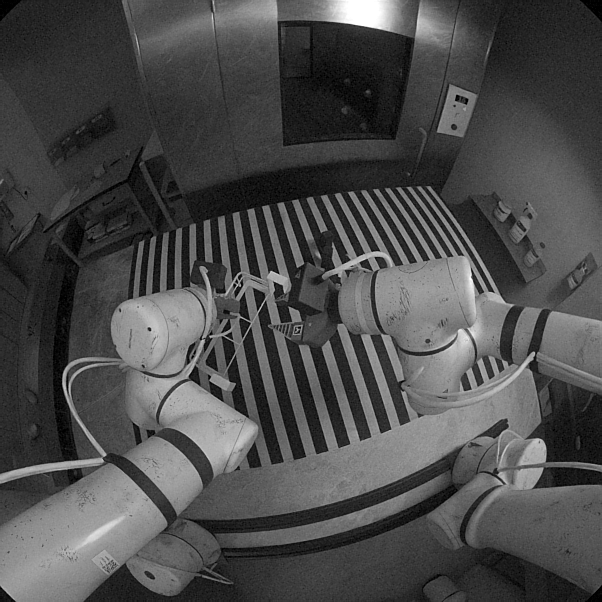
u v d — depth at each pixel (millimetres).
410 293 305
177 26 291
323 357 764
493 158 1016
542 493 136
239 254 932
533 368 247
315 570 968
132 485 156
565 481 454
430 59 539
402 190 1105
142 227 1997
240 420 340
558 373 194
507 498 211
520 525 120
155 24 243
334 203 1049
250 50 493
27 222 1463
